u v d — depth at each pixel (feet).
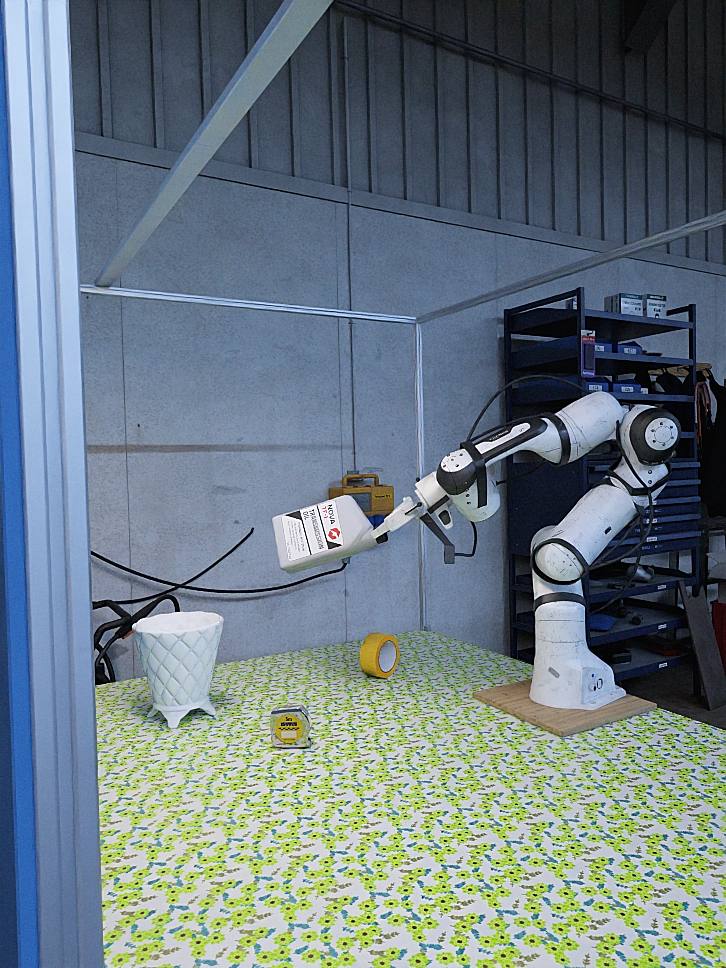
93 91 8.781
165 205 4.130
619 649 11.676
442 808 3.700
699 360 15.070
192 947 2.687
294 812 3.698
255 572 9.890
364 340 10.770
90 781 0.781
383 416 10.962
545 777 4.030
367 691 5.617
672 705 11.639
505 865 3.170
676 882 3.019
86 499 0.776
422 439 7.549
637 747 4.415
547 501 11.224
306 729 4.507
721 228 15.511
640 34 13.345
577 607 5.063
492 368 12.096
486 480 4.844
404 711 5.147
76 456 0.770
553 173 12.819
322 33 10.411
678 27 14.655
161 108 9.154
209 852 3.339
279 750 4.503
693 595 12.057
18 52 0.738
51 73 0.754
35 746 0.753
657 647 12.108
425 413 11.376
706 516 15.257
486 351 12.023
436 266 11.458
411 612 11.276
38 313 0.750
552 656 5.069
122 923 2.840
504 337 11.949
